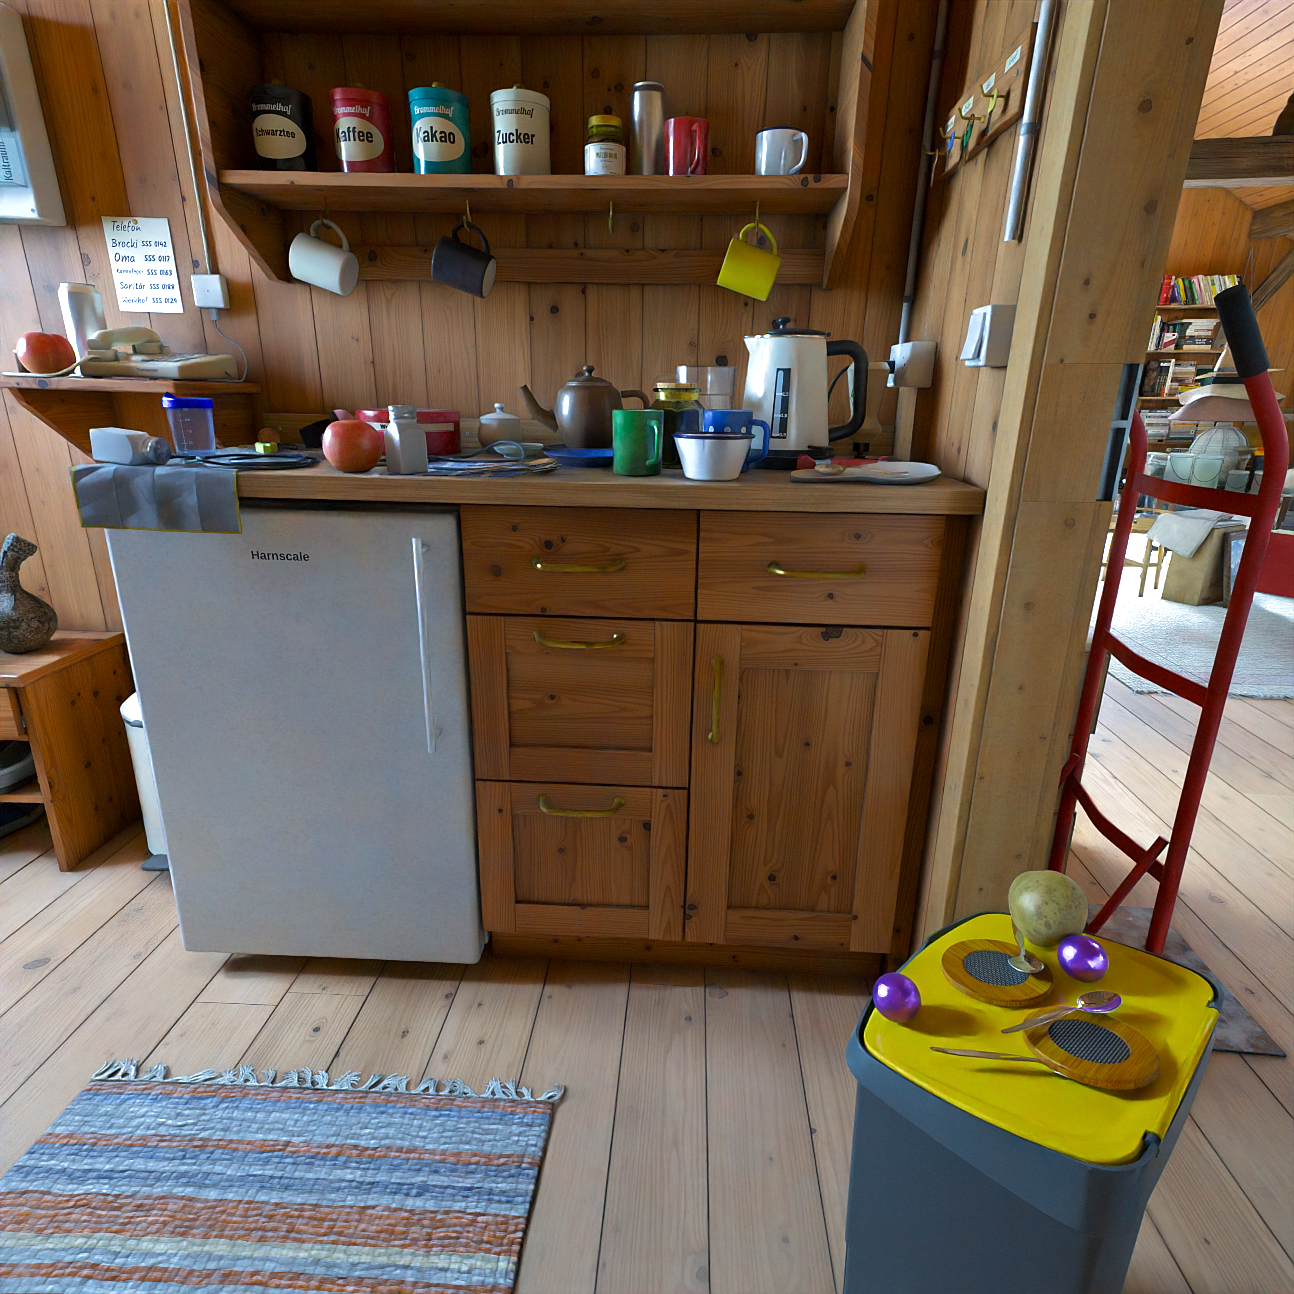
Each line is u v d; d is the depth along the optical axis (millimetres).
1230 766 2367
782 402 1332
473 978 1476
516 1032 1357
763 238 1567
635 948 1510
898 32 1456
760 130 1390
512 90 1374
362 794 1354
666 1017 1393
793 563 1202
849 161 1342
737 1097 1242
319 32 1506
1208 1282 1016
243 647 1285
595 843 1381
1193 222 6638
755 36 1471
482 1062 1298
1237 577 1140
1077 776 1597
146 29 1533
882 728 1274
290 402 1721
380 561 1227
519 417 1585
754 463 1362
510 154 1405
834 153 1501
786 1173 1127
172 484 1190
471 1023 1375
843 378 1635
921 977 823
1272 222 6387
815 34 1465
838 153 1456
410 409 1186
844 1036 1360
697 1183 1112
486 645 1274
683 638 1249
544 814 1361
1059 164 912
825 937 1399
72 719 1777
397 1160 1132
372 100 1405
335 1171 1118
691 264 1576
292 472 1203
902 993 747
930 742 1301
